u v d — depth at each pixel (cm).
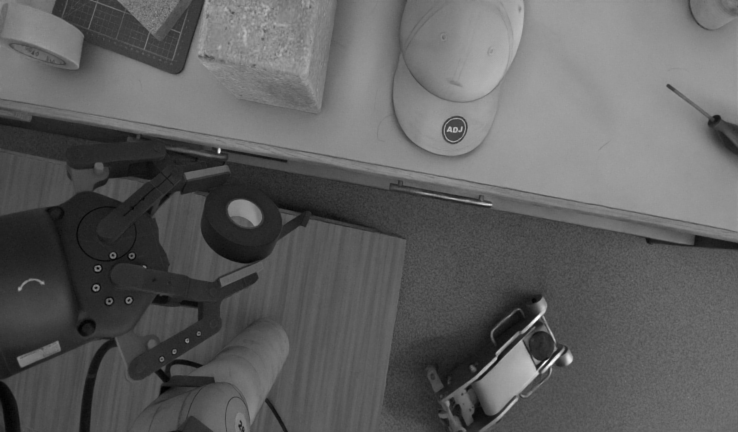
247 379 42.9
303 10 40.1
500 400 125.7
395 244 63.2
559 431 139.7
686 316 141.7
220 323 23.9
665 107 54.0
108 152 22.9
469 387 130.3
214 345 62.4
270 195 143.4
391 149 53.6
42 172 63.6
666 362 140.9
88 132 107.2
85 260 20.3
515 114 53.9
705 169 53.6
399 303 141.7
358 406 62.0
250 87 46.8
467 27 42.9
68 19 54.0
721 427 139.8
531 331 133.8
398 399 140.1
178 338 21.9
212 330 23.4
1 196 63.4
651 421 139.9
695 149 53.7
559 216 121.3
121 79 54.0
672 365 140.9
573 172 53.5
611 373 140.7
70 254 19.9
